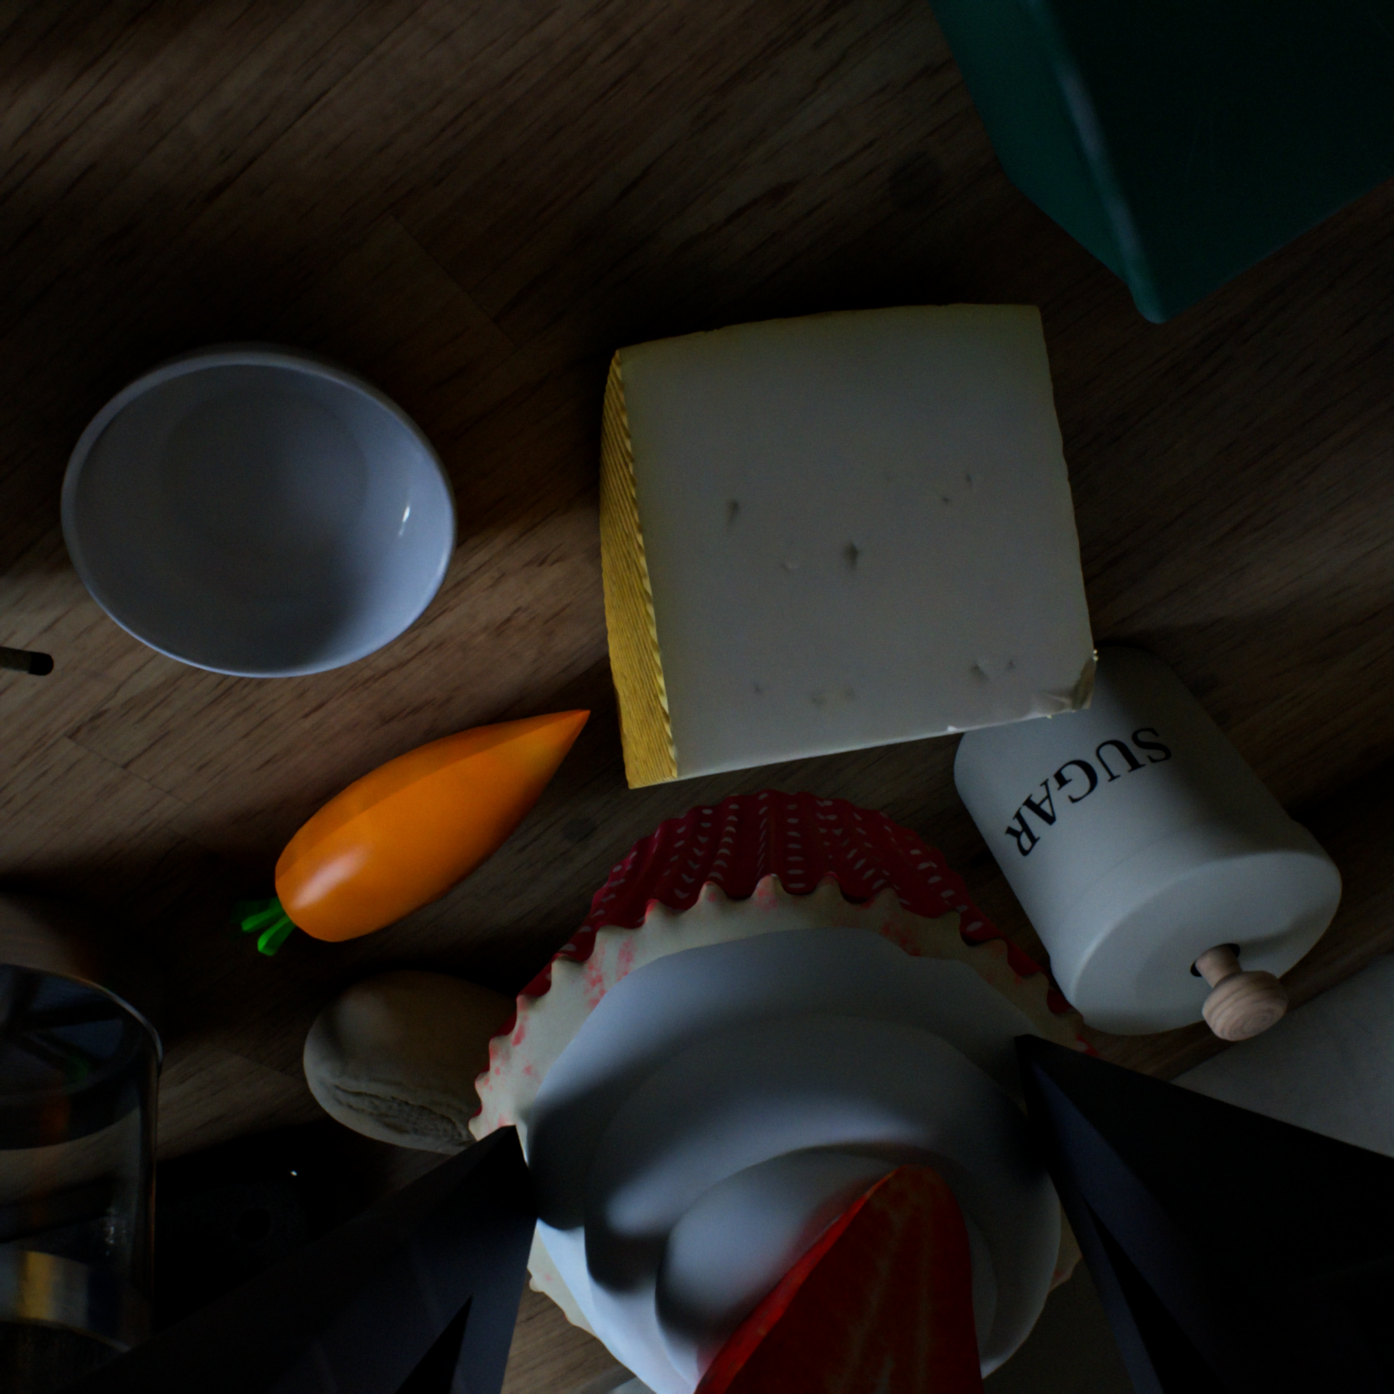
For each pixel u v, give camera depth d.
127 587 0.293
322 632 0.317
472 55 0.257
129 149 0.251
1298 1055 0.504
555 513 0.335
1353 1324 0.055
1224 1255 0.075
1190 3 0.212
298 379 0.283
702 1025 0.121
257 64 0.247
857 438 0.283
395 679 0.359
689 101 0.274
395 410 0.272
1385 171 0.244
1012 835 0.406
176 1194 0.472
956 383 0.288
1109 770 0.384
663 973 0.123
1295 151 0.236
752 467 0.279
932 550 0.287
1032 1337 0.508
